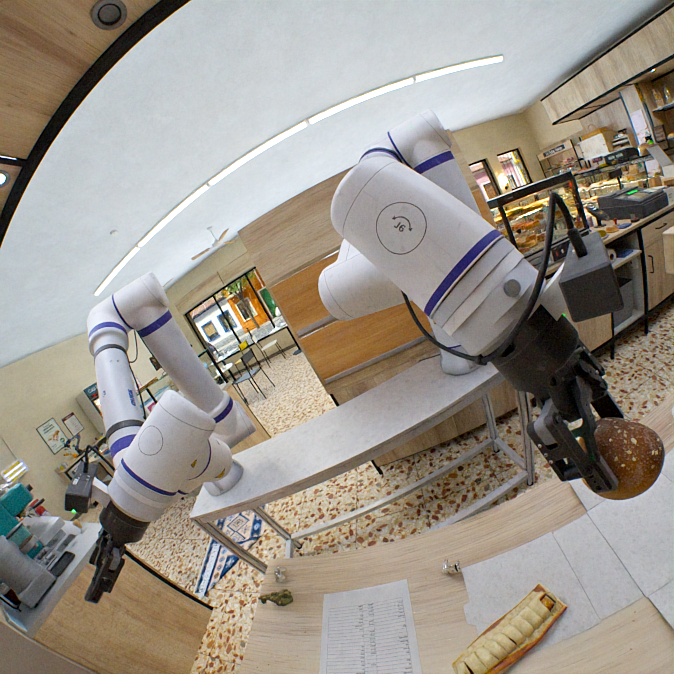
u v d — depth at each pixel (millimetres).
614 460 124
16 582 341
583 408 137
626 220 1081
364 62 1715
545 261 117
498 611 207
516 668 128
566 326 149
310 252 1230
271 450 1052
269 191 4252
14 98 223
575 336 146
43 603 366
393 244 194
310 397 3475
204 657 696
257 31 993
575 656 103
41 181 1006
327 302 397
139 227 2698
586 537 221
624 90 1573
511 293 142
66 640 324
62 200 1328
